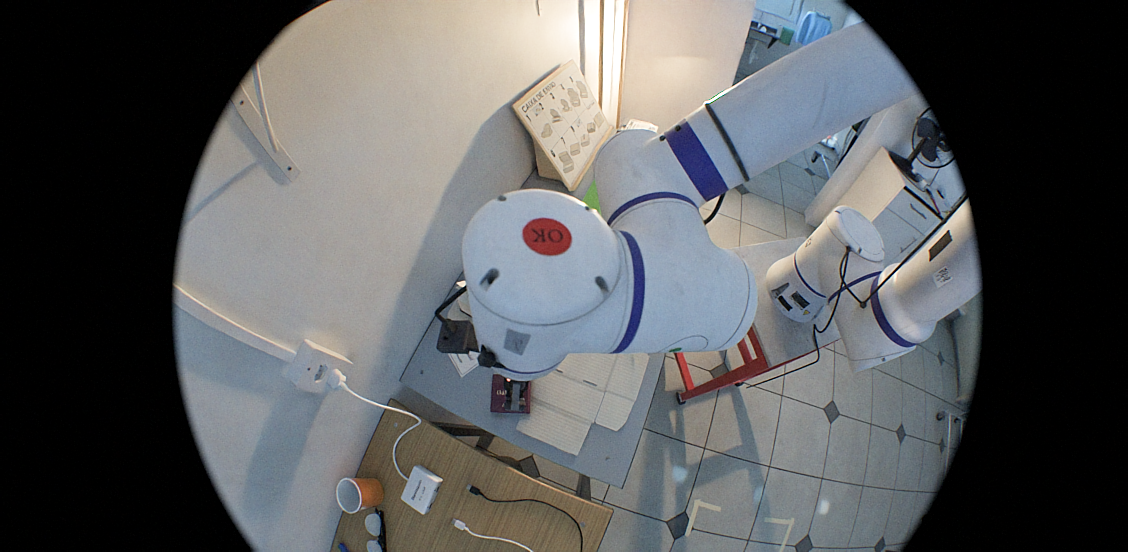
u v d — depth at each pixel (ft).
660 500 3.709
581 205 0.588
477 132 1.975
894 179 3.052
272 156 0.700
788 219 6.103
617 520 3.610
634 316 0.586
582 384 2.006
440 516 1.599
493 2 1.363
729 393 4.379
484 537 1.536
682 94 4.864
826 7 5.421
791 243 2.481
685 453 4.005
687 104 5.018
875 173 3.633
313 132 0.848
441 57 1.305
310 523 1.209
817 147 7.872
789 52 8.705
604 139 3.212
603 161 0.927
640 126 3.060
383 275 1.633
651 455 4.026
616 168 0.856
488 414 1.932
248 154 0.586
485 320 0.552
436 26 1.127
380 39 0.884
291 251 0.970
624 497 3.763
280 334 1.003
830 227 1.505
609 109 4.939
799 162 7.293
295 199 0.904
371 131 1.153
